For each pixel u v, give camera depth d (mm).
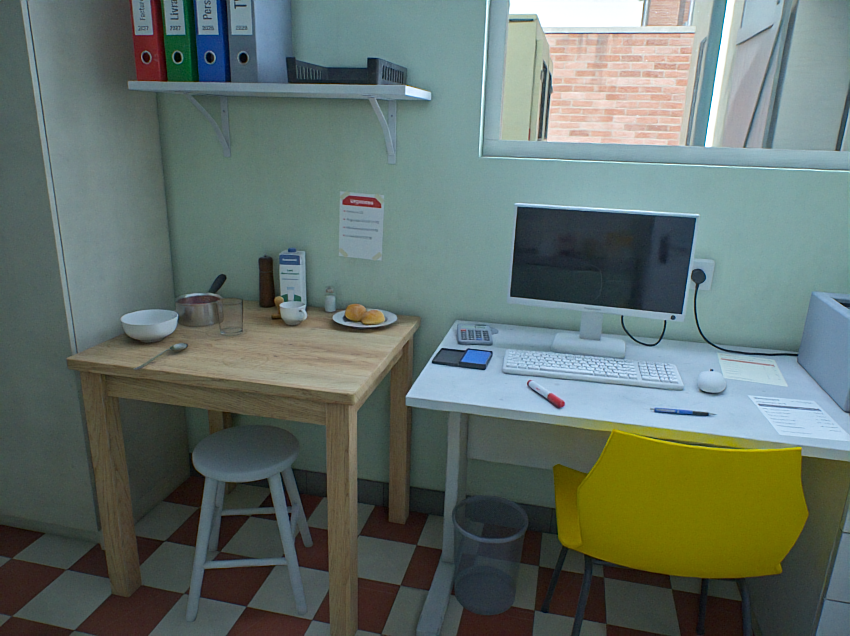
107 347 1714
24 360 1874
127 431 2095
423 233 2006
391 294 2090
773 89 3322
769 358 1782
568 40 6625
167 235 2203
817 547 1450
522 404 1436
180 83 1734
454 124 1890
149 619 1772
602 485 1229
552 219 1741
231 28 1663
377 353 1730
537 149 1923
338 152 1995
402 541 2137
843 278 1768
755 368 1701
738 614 1856
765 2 3605
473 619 1807
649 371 1599
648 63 6516
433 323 2085
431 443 2213
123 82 1923
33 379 1887
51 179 1696
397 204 1999
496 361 1697
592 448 1906
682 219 1645
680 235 1654
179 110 2077
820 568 1424
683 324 1903
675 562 1261
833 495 1395
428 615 1762
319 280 2135
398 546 2111
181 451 2412
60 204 1731
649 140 6718
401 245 2034
